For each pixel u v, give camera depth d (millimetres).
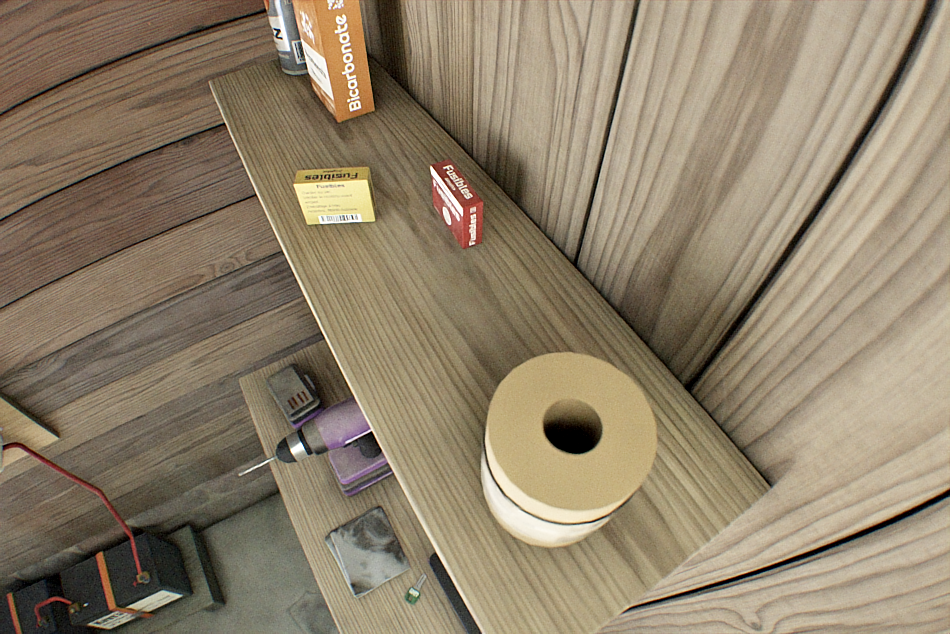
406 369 339
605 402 233
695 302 294
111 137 648
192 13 594
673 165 263
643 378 337
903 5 128
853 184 178
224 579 1574
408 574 814
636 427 226
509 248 405
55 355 844
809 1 159
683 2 209
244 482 1583
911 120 146
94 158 653
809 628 307
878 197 171
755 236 235
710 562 399
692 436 312
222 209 848
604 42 264
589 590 259
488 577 263
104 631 1327
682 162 256
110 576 1249
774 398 266
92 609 1186
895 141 155
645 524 280
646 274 325
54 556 1295
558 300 375
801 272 218
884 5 135
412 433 312
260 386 1017
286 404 929
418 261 396
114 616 1253
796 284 224
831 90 170
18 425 871
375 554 826
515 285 383
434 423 317
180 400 1133
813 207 204
